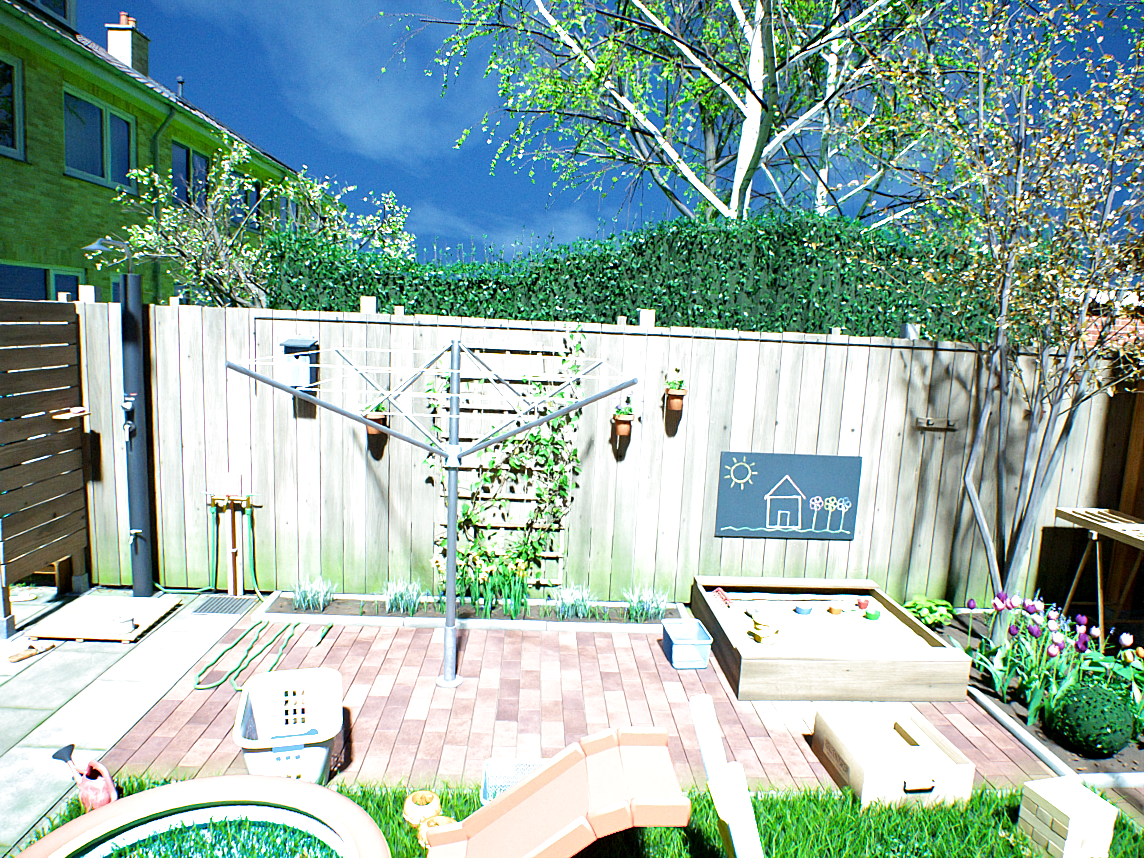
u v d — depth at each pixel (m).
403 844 2.475
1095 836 2.514
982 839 2.678
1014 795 2.949
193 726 3.232
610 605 4.846
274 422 4.633
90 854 2.320
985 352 4.796
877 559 4.969
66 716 3.238
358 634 4.290
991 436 4.882
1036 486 4.088
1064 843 2.491
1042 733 3.451
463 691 3.688
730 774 1.905
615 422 4.741
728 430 4.786
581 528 4.832
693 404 4.750
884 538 4.949
